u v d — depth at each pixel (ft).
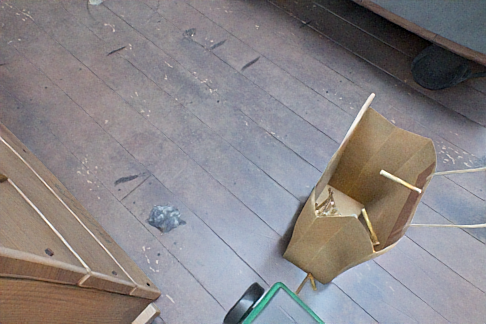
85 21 3.339
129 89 2.964
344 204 2.473
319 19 3.377
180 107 2.878
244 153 2.673
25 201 1.182
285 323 1.781
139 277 1.817
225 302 2.167
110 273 1.325
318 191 2.166
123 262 1.785
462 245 2.346
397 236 1.416
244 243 2.341
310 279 2.179
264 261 2.285
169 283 2.219
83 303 1.247
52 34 3.250
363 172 2.062
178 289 2.202
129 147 2.693
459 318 2.145
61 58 3.117
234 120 2.819
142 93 2.945
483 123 2.805
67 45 3.193
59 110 2.852
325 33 3.288
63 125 2.783
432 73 2.759
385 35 3.274
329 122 2.812
